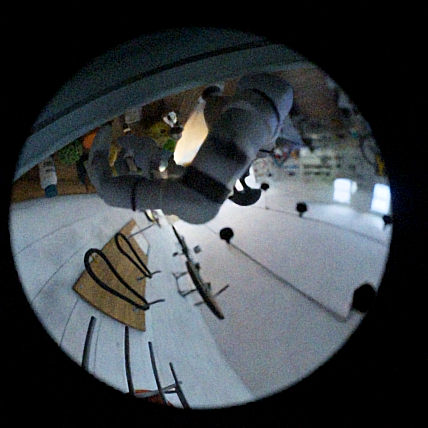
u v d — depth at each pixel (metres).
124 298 0.225
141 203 0.096
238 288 1.365
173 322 0.489
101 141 0.060
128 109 0.050
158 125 0.209
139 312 0.298
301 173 2.322
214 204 0.104
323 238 1.171
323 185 1.692
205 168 0.085
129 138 0.080
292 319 0.528
